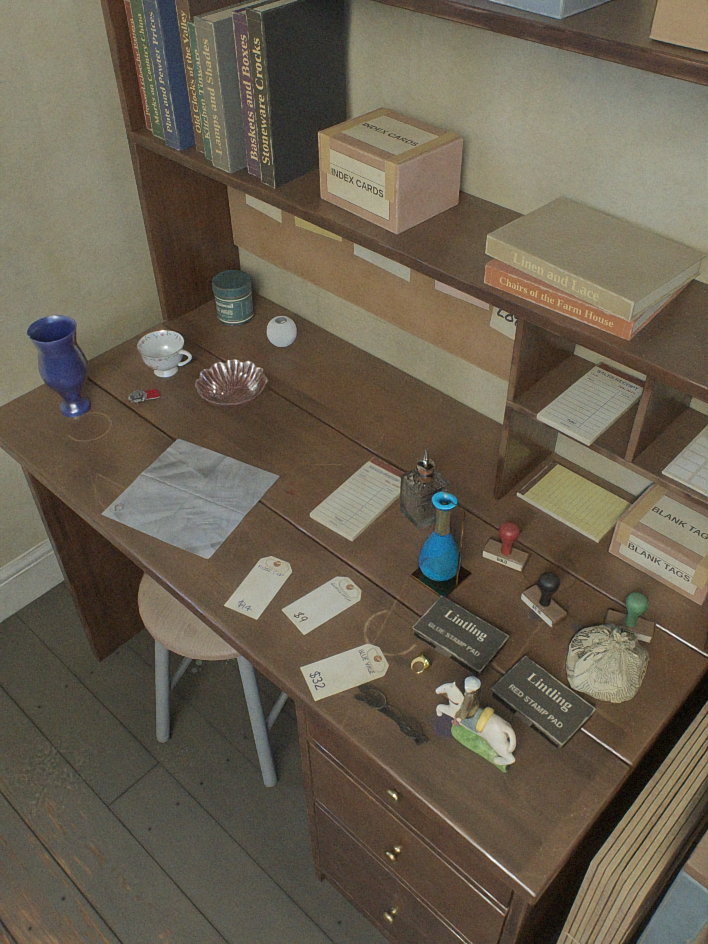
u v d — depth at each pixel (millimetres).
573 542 1303
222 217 1719
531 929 1226
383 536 1318
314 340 1696
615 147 1095
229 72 1263
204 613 1217
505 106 1176
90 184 1773
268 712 1953
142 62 1381
